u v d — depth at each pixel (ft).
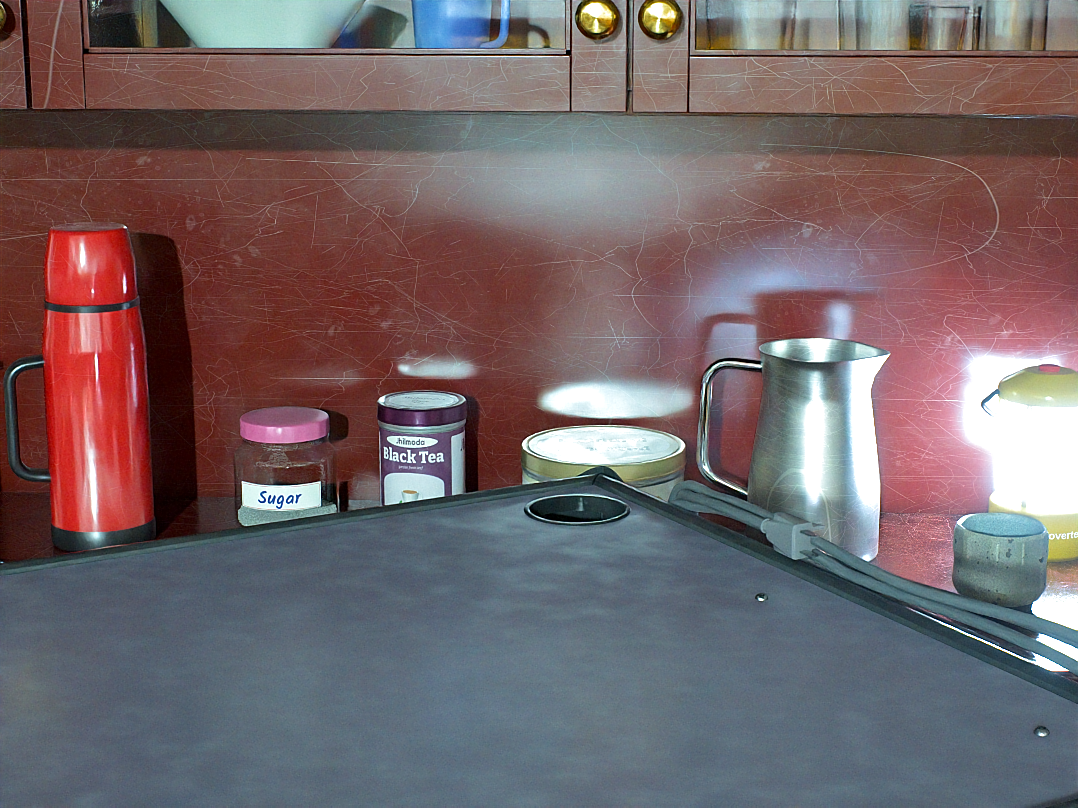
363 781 2.888
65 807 2.804
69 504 6.053
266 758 2.969
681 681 3.269
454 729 3.075
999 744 3.013
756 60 5.233
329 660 3.367
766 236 6.337
